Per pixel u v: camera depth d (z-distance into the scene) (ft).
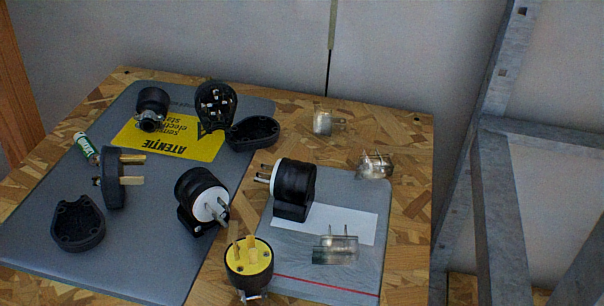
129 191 1.578
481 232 1.513
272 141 1.778
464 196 2.216
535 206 2.215
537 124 1.894
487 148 1.773
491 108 1.914
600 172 2.022
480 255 1.472
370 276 1.362
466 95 1.958
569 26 1.688
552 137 1.831
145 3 2.032
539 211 2.227
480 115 1.826
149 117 1.753
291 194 1.429
